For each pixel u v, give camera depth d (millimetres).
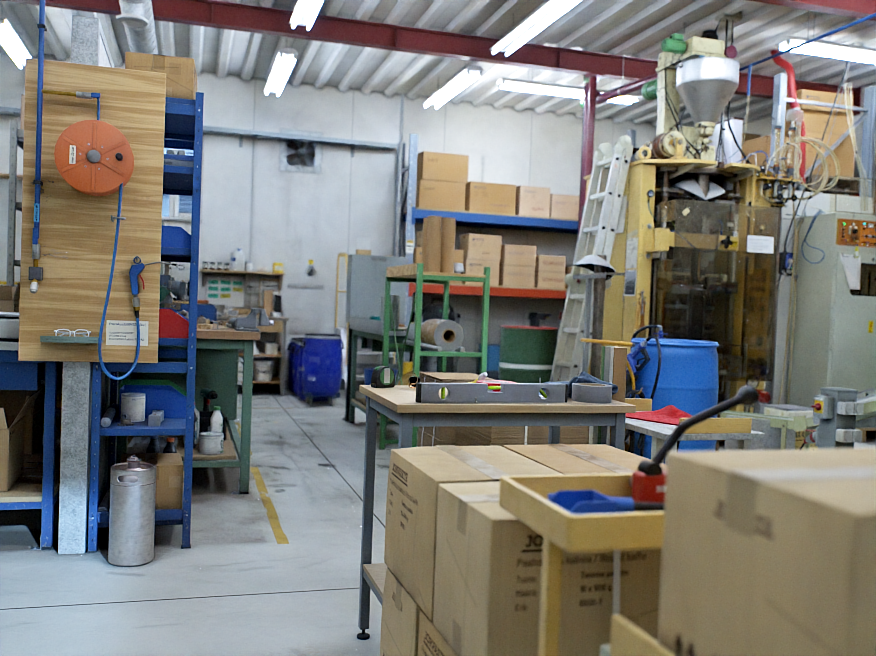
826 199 7828
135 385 3971
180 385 5652
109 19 7804
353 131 10037
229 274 9693
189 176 3796
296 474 5115
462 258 9859
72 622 2697
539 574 1411
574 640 1435
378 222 10167
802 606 776
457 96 10114
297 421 7342
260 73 9507
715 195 6778
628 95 8794
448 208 9801
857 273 7280
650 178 6577
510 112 10594
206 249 9609
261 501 4401
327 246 10002
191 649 2527
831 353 7272
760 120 10526
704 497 925
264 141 9746
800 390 7581
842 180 8145
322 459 5631
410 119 10230
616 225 6698
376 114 10108
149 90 3400
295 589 3086
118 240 3388
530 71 8843
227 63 9059
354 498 4550
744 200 6858
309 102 9876
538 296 10094
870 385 7377
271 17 7279
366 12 7239
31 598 2893
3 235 9008
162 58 3510
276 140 9785
